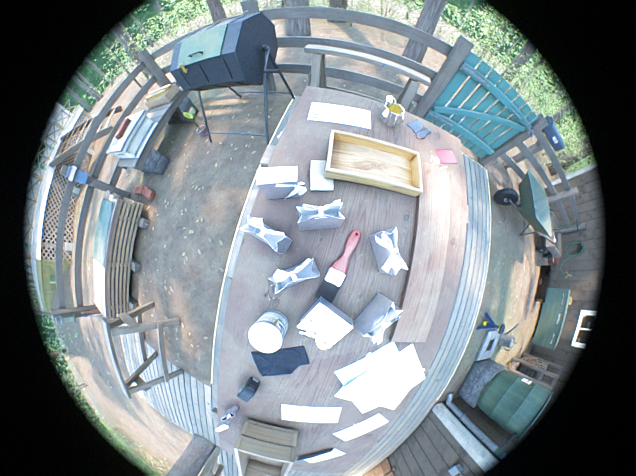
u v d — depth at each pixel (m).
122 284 1.020
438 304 0.453
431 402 1.040
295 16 0.546
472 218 1.276
